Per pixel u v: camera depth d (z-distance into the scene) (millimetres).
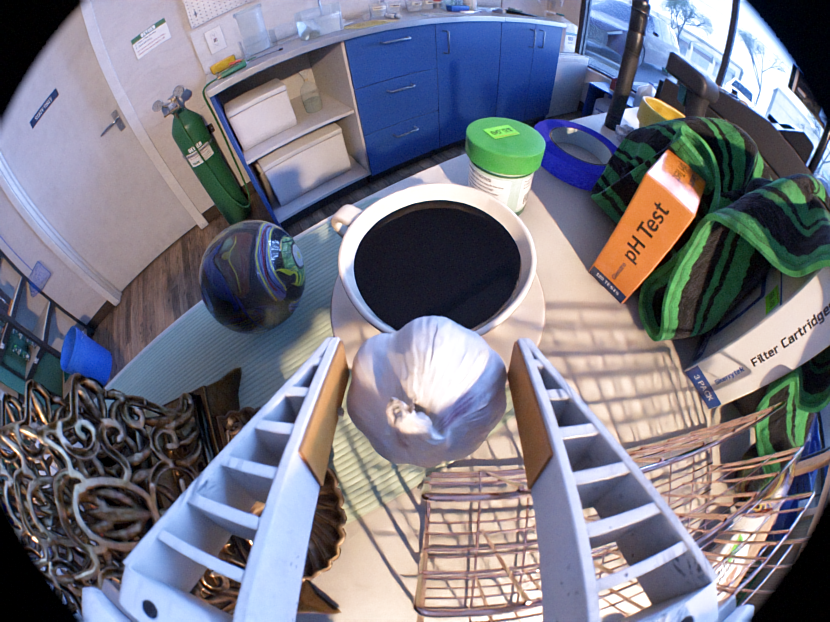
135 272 1481
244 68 721
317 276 234
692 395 166
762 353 93
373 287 158
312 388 73
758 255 100
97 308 1294
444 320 89
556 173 274
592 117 352
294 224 1512
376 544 149
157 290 1423
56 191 620
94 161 765
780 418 80
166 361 210
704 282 144
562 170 266
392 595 130
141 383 201
